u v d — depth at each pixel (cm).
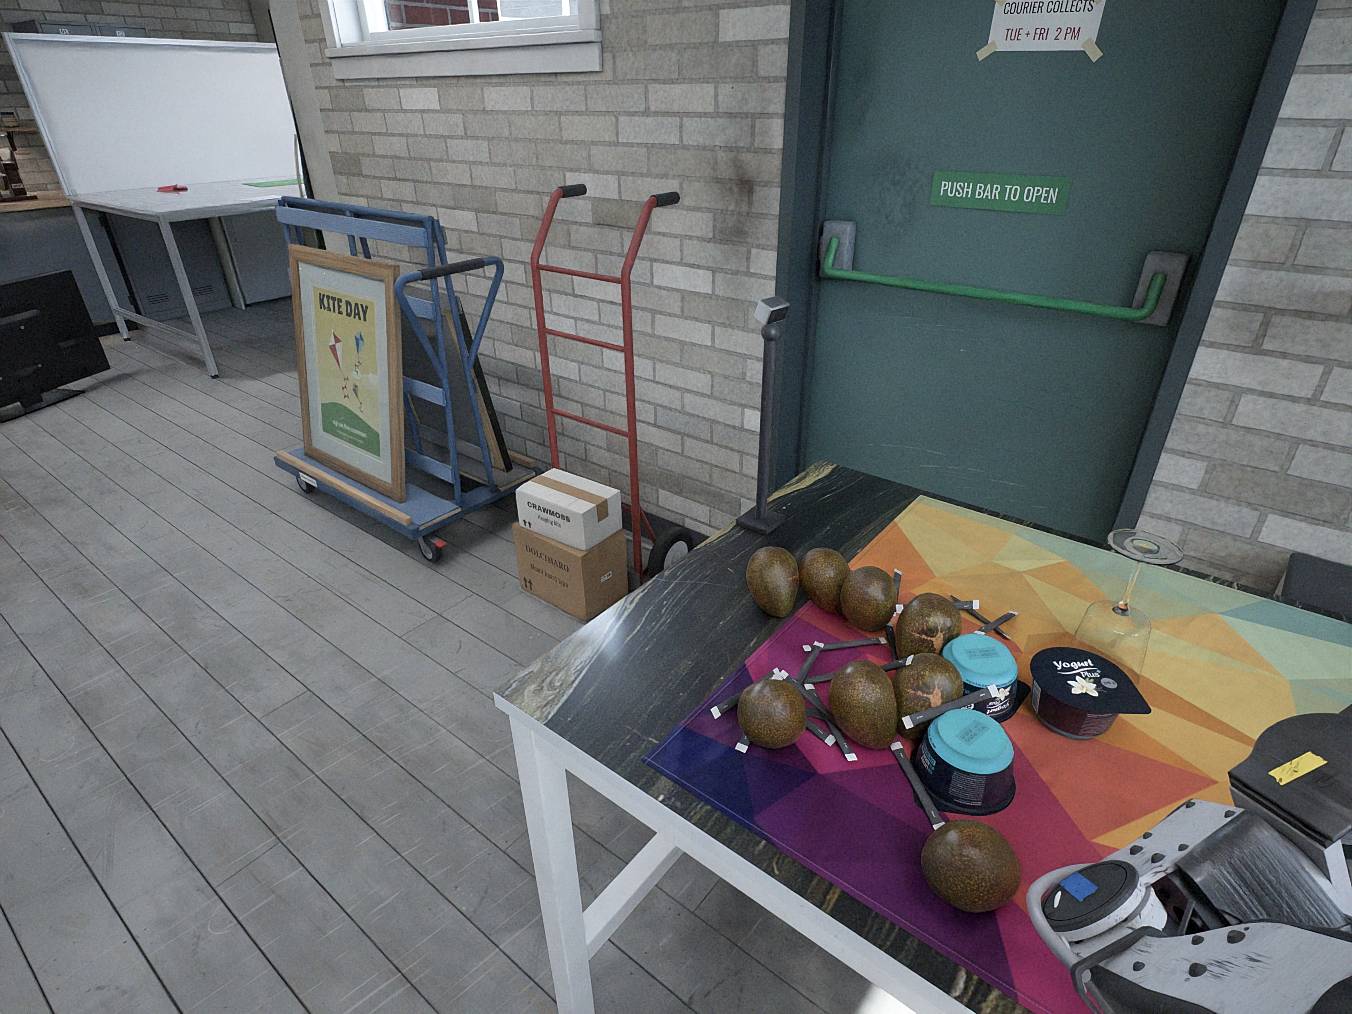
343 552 260.0
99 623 226.0
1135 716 85.0
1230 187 129.8
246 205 406.6
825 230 190.3
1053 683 81.1
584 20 195.9
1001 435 187.7
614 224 219.2
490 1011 129.7
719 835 71.9
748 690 78.7
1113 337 163.6
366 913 145.3
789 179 179.5
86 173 448.4
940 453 199.9
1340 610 126.0
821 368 212.2
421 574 247.8
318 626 223.9
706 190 195.4
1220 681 89.9
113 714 192.7
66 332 396.6
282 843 159.7
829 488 134.4
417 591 239.3
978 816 73.4
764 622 100.6
